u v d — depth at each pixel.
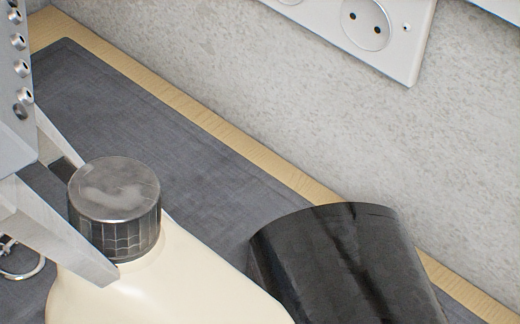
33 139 0.329
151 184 0.409
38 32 0.841
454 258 0.685
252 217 0.709
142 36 0.805
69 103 0.780
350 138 0.695
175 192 0.720
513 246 0.641
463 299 0.671
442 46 0.596
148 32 0.797
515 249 0.641
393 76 0.622
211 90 0.779
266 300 0.445
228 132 0.771
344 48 0.639
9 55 0.346
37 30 0.843
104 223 0.393
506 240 0.642
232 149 0.757
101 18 0.833
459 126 0.620
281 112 0.733
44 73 0.803
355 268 0.584
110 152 0.745
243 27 0.713
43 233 0.366
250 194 0.725
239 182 0.732
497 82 0.582
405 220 0.700
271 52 0.706
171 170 0.736
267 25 0.694
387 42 0.609
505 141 0.600
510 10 0.518
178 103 0.791
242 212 0.711
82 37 0.841
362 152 0.694
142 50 0.816
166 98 0.794
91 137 0.754
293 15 0.656
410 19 0.589
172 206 0.710
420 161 0.659
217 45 0.744
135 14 0.796
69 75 0.803
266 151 0.759
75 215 0.400
